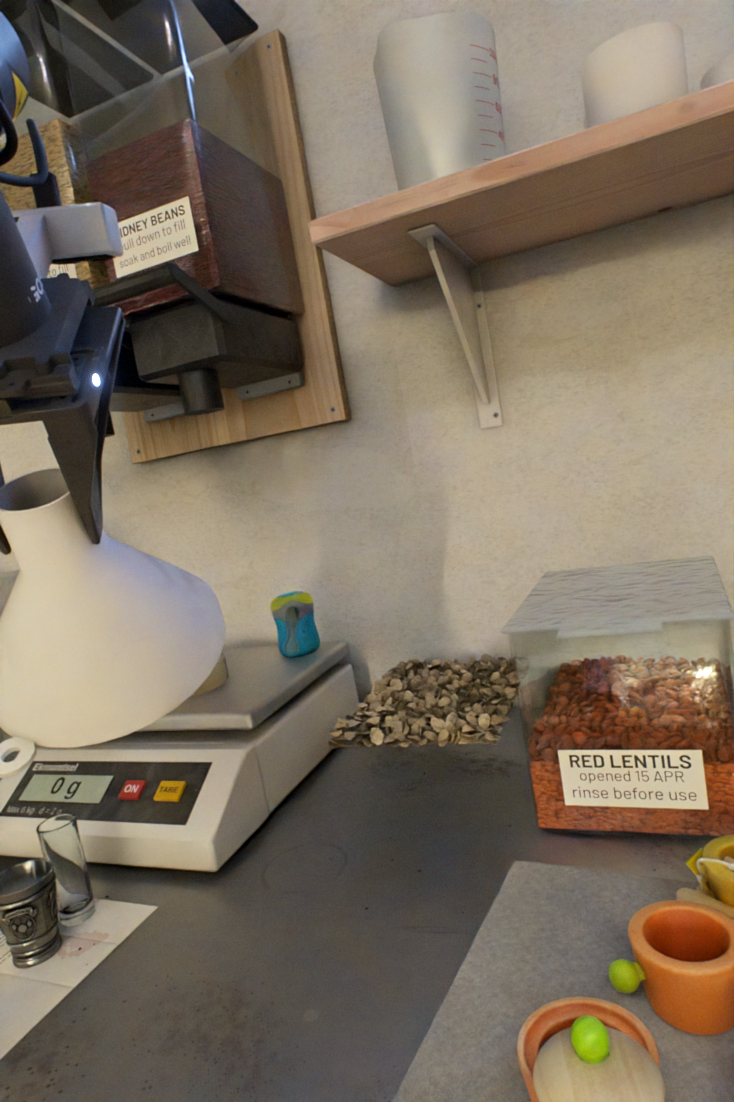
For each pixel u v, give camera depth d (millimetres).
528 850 528
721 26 657
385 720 614
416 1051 364
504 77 731
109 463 1003
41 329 307
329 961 444
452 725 576
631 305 725
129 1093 369
